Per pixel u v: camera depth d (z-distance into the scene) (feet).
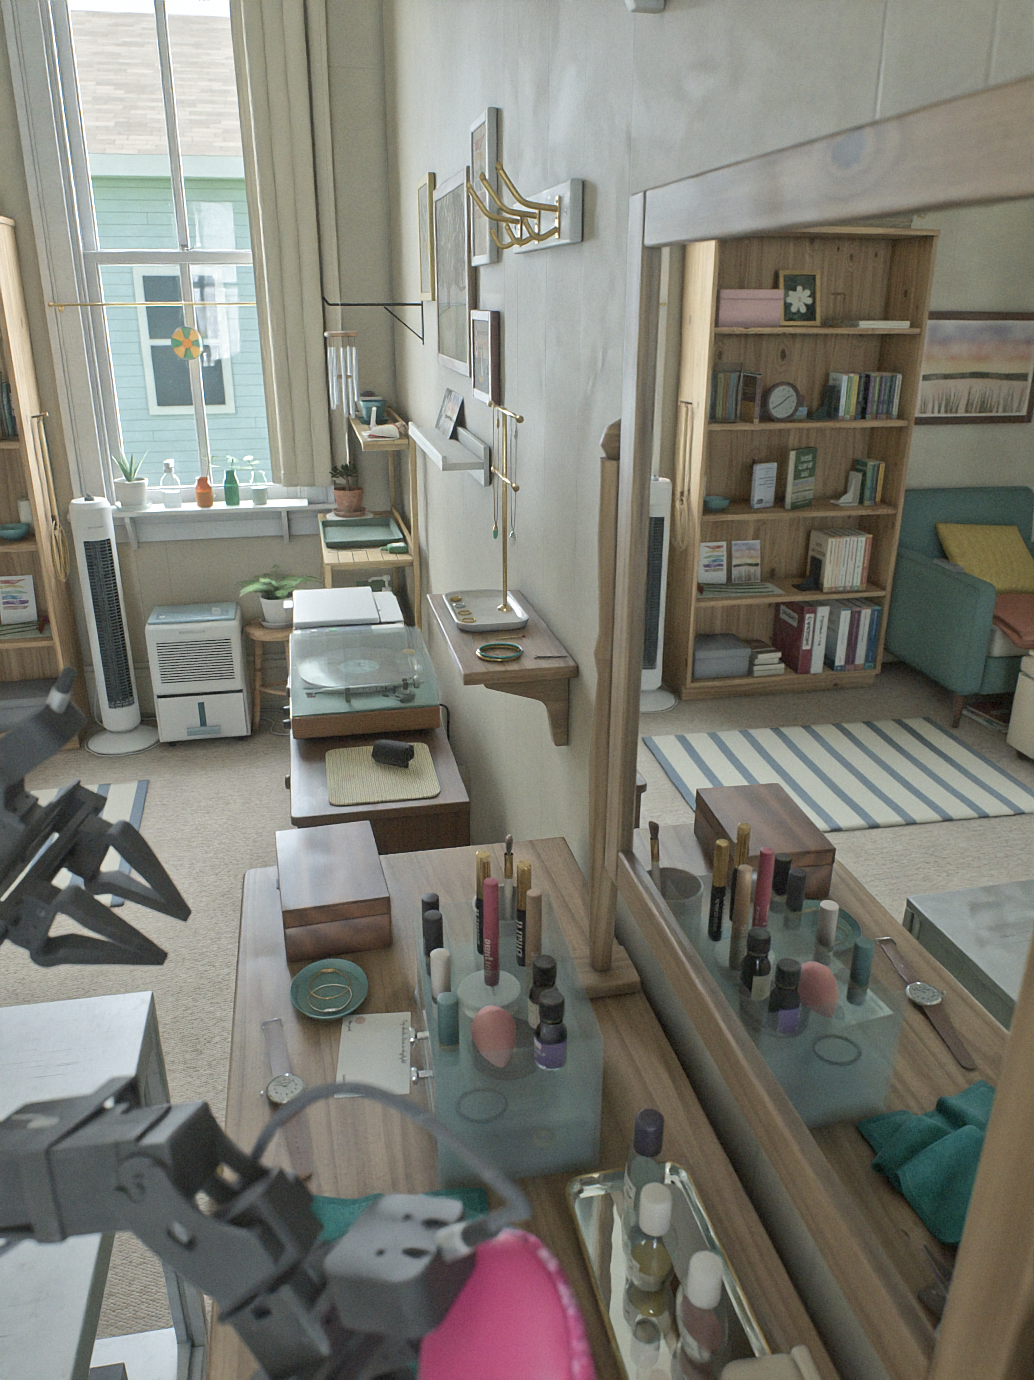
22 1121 1.548
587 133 4.051
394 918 4.329
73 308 11.457
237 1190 1.542
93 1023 4.038
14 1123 1.545
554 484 5.019
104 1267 3.145
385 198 11.785
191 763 12.025
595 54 3.873
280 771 11.831
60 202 11.059
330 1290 1.321
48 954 2.021
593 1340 2.563
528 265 5.214
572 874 4.665
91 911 2.004
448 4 6.964
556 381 4.830
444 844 6.882
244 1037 3.625
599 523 3.277
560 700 5.027
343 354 9.375
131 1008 4.126
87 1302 2.906
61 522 12.307
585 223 4.172
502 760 7.056
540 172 4.832
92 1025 4.027
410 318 10.538
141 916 9.041
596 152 3.955
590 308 4.194
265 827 10.578
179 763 12.024
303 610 9.295
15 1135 1.491
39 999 7.955
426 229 8.528
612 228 3.834
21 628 12.213
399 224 10.917
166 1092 4.375
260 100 10.665
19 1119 1.560
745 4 2.619
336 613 9.209
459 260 7.010
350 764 7.248
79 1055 3.865
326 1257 1.368
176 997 7.993
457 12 6.652
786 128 2.461
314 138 11.259
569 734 5.095
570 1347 1.263
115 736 12.398
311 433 12.020
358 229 11.843
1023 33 1.653
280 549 12.982
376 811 6.643
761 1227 2.882
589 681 4.646
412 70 9.016
